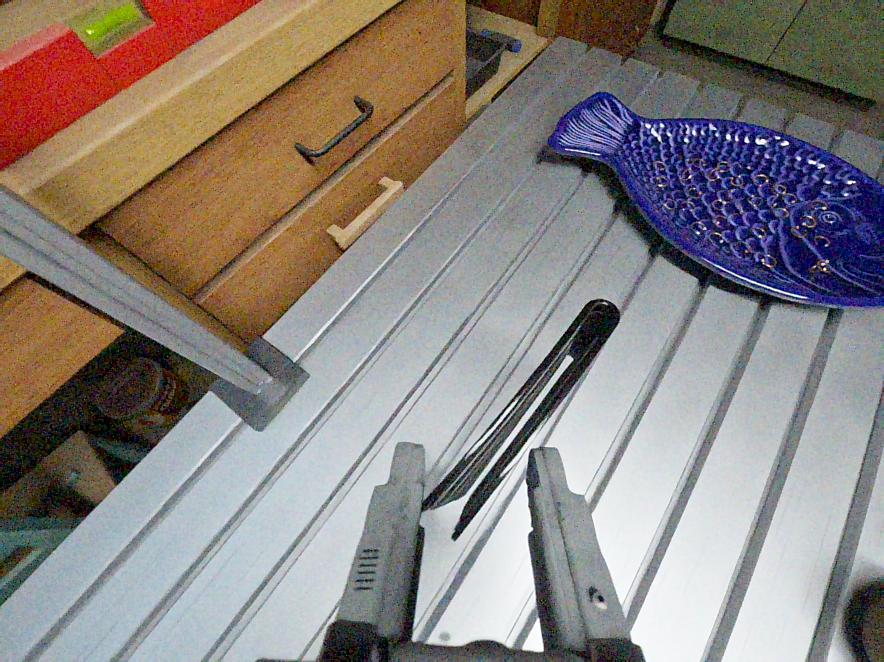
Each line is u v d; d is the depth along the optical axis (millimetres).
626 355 322
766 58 1529
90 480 767
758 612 242
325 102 442
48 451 1082
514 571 260
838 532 258
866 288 310
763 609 243
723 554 257
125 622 260
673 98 458
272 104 392
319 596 261
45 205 283
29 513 746
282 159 437
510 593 255
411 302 357
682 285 348
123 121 296
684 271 354
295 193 478
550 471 137
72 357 368
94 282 175
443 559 266
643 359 320
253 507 289
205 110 336
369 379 326
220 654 259
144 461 307
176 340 223
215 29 345
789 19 1408
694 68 1679
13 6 395
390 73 496
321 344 344
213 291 460
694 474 284
